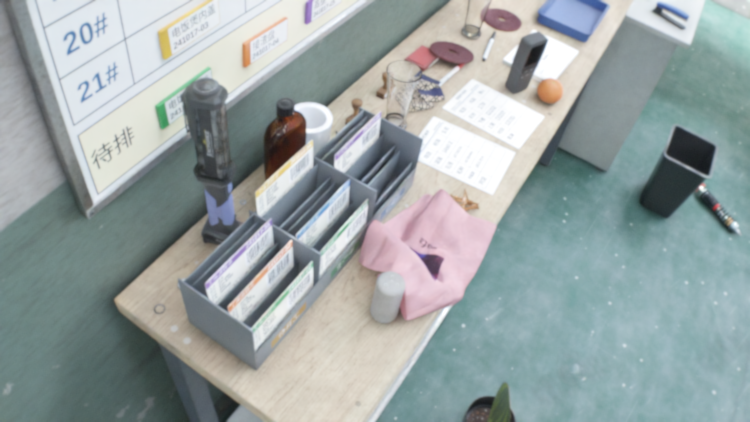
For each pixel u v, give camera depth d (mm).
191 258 1014
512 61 1352
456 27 1579
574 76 1491
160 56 765
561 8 1713
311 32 1080
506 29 1591
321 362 914
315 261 911
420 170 1209
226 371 887
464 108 1352
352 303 990
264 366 899
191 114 805
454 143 1271
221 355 903
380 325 967
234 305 828
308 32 1071
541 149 1291
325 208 959
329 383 892
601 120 2455
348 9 1159
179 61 804
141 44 723
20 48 581
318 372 902
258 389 874
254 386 876
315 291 958
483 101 1377
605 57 2269
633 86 2274
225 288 866
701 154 2394
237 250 916
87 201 770
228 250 890
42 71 604
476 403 1744
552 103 1390
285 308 895
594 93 2396
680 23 2098
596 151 2565
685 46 2036
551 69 1478
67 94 656
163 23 739
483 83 1425
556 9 1705
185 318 938
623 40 2181
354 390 889
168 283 977
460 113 1339
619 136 2451
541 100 1407
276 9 945
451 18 1607
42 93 619
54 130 662
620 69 2262
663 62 2139
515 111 1365
